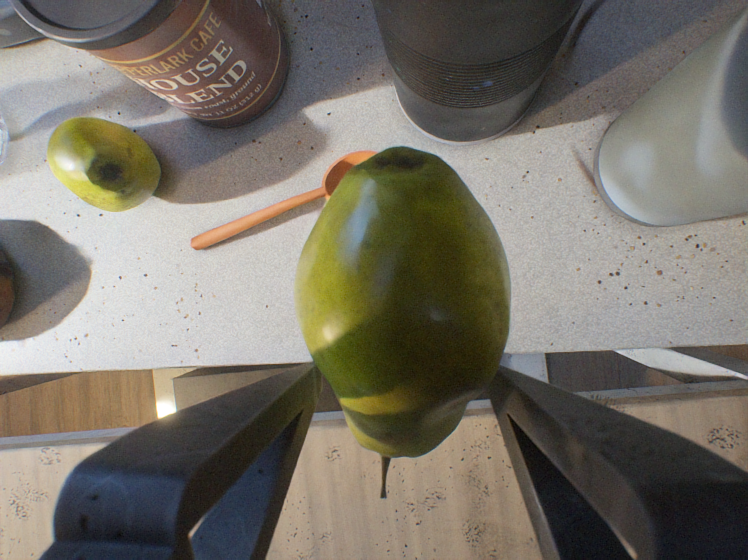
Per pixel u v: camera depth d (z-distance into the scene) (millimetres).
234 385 1055
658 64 299
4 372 383
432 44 187
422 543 283
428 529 283
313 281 106
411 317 94
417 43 193
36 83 379
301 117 340
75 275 372
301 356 339
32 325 379
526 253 312
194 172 354
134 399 1377
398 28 192
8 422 1452
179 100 294
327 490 294
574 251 307
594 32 305
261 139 345
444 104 250
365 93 332
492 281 102
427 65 209
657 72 299
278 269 342
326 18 337
